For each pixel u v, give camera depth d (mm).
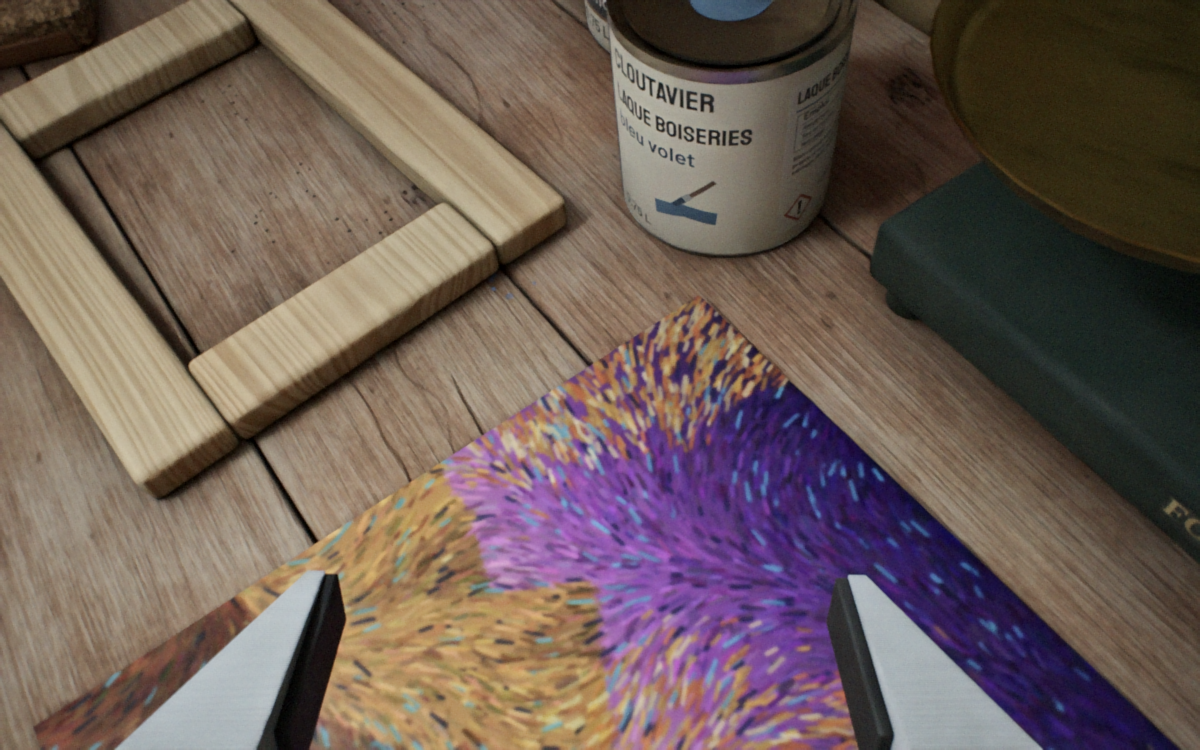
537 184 492
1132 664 364
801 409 432
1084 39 358
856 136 526
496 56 586
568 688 371
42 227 501
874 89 545
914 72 551
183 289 500
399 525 414
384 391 456
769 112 407
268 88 584
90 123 565
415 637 386
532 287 485
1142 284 398
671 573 394
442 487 423
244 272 503
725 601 386
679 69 393
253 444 448
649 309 472
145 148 562
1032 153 326
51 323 464
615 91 448
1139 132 330
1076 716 352
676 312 466
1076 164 324
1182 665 362
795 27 404
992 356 406
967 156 512
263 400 434
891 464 417
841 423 429
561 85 567
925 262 414
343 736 367
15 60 608
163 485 424
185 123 572
